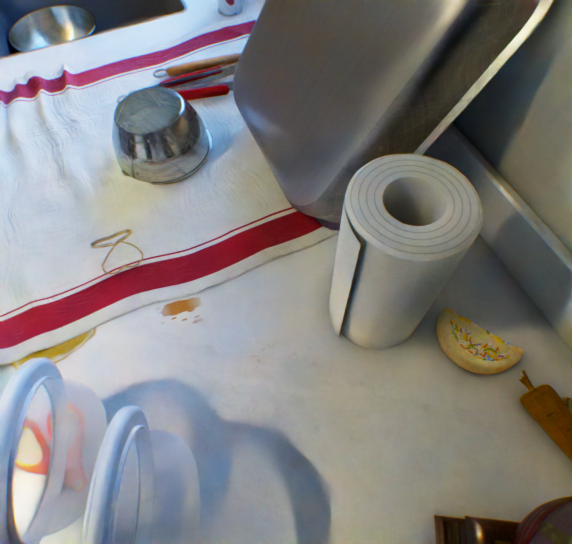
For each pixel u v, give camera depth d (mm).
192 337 470
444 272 314
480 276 495
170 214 558
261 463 402
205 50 742
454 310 475
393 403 426
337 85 420
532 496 380
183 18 800
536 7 329
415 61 350
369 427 415
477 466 394
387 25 369
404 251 288
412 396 429
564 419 385
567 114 370
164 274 511
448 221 300
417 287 324
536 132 407
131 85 700
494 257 508
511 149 445
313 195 455
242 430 418
